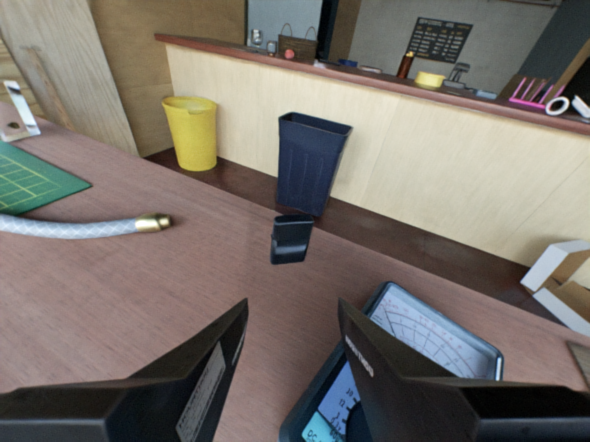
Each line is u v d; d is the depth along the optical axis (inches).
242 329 4.16
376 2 271.66
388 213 88.39
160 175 13.51
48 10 57.41
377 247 74.85
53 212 10.09
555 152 59.67
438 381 2.09
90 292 7.57
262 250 10.04
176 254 9.24
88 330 6.69
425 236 82.94
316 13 119.33
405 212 85.34
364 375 3.37
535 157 61.86
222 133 101.20
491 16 240.70
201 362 2.79
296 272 9.36
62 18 60.02
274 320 7.69
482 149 65.79
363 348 3.37
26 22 54.88
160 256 9.06
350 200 92.29
